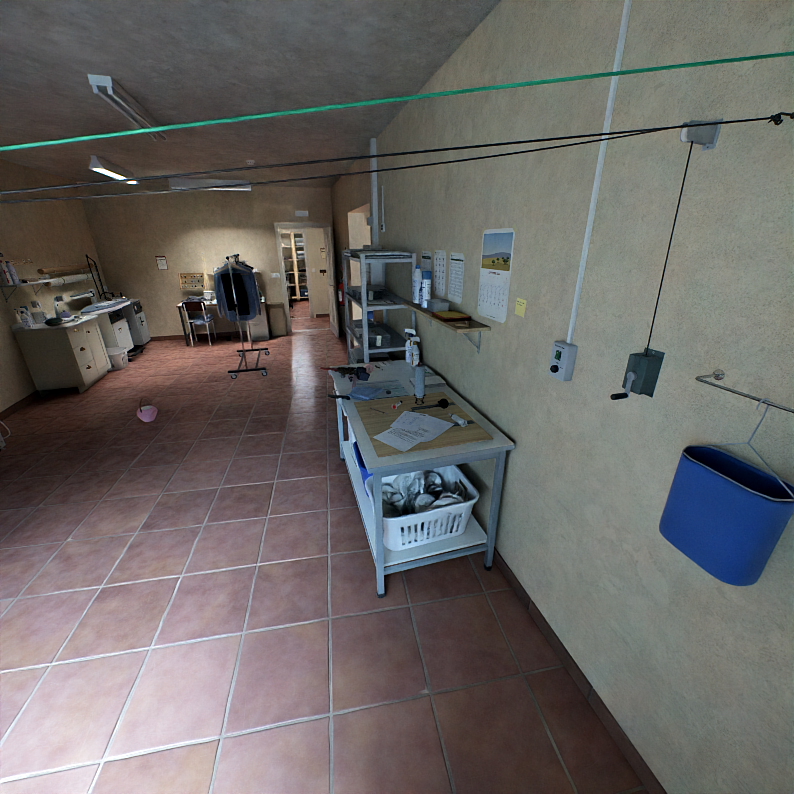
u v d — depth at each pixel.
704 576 1.018
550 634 1.738
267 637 1.795
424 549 2.046
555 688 1.581
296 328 8.219
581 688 1.563
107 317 5.686
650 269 1.071
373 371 2.834
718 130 0.865
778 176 0.773
